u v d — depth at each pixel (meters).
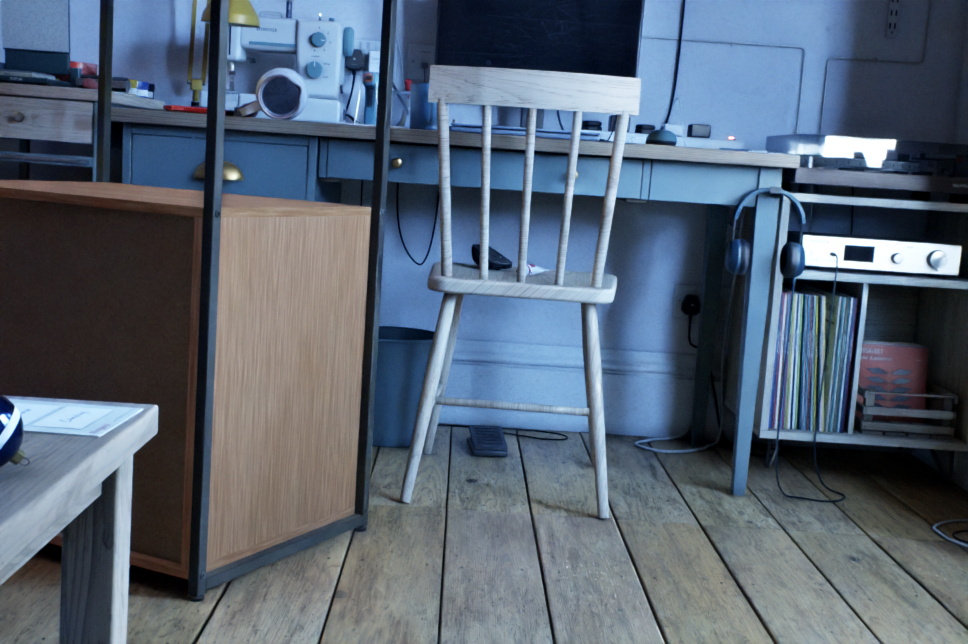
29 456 0.874
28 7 2.780
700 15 3.163
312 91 2.975
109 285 1.931
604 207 2.455
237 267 1.902
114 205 1.891
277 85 2.764
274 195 2.615
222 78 1.791
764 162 2.596
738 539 2.404
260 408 1.996
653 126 3.068
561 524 2.421
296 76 2.689
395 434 2.950
